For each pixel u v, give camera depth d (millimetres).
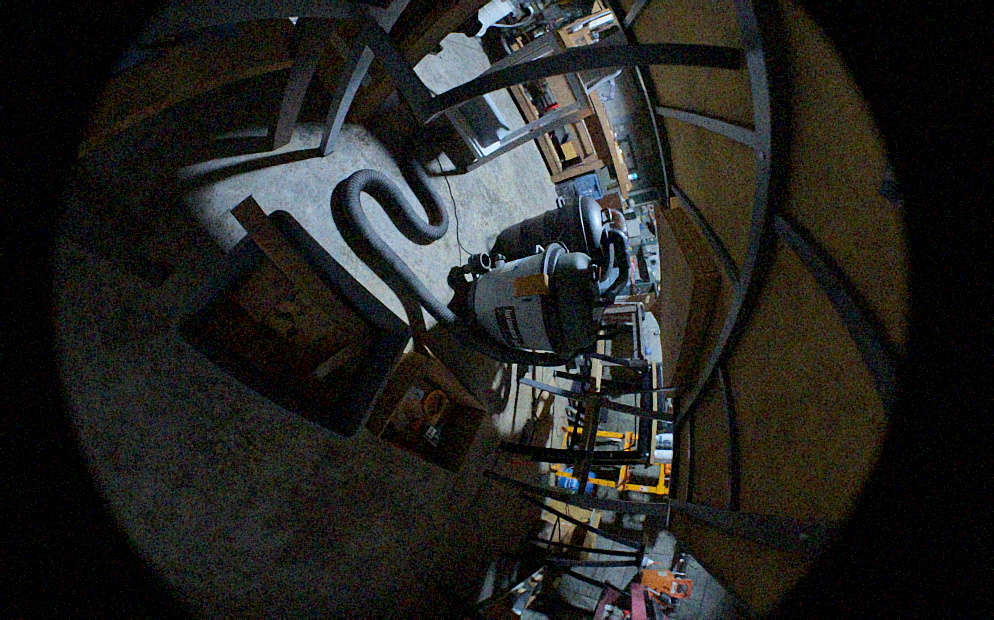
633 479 1571
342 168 580
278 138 374
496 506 966
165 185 180
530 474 1308
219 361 215
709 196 293
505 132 1026
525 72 196
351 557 364
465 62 1291
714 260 334
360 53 230
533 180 1969
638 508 493
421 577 503
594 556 1165
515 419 1216
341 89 306
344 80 286
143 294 155
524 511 1200
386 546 465
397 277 685
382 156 704
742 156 150
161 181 169
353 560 363
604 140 1922
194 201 247
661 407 815
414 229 756
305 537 300
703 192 315
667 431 800
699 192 336
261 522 236
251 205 241
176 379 197
